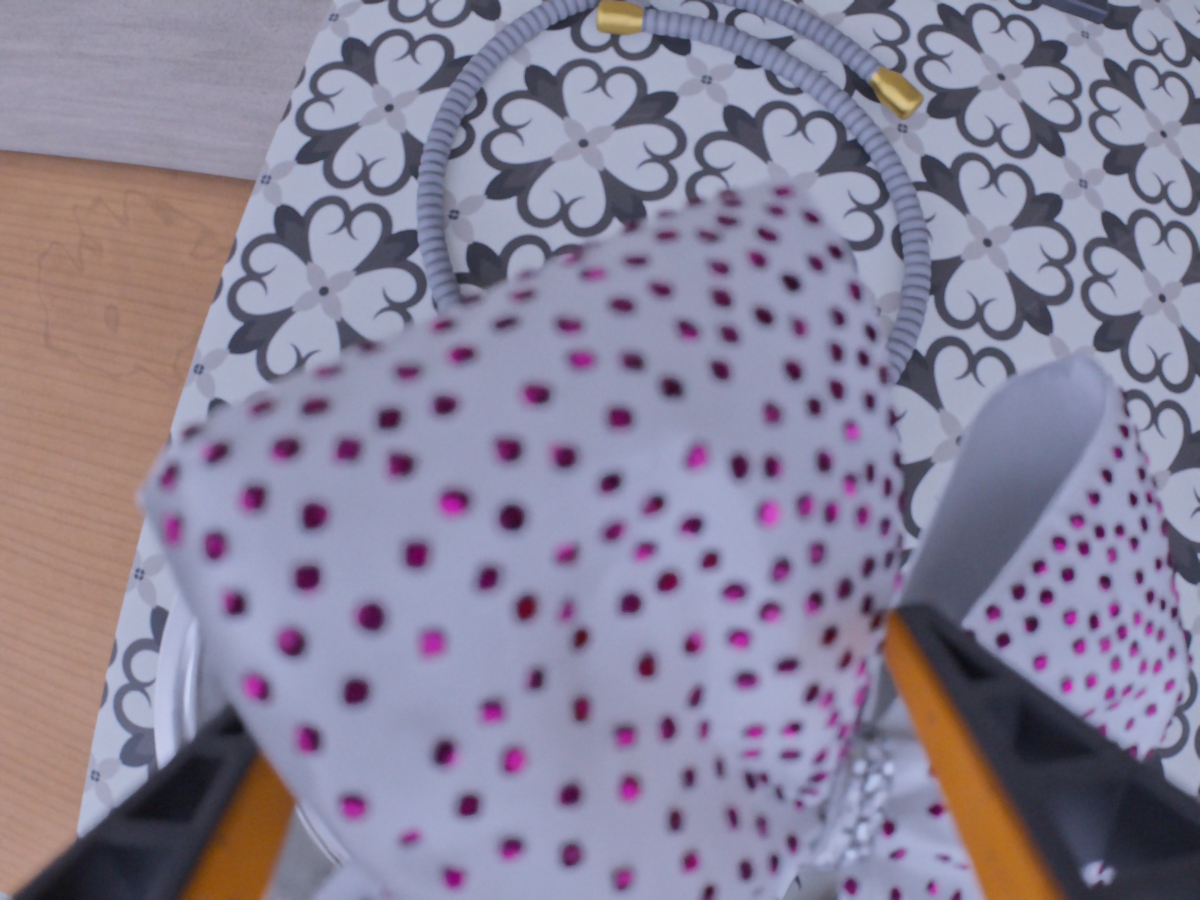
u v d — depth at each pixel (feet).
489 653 0.225
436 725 0.222
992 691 0.247
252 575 0.208
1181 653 0.404
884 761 0.345
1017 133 1.243
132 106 3.462
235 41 2.826
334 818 0.216
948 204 1.221
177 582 0.212
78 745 3.646
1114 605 0.373
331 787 0.214
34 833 3.563
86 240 4.110
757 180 1.231
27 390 3.968
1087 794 0.203
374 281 1.213
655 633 0.260
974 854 0.218
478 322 0.252
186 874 0.200
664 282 0.263
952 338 1.184
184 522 0.213
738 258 0.280
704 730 0.281
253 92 3.193
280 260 1.222
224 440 0.219
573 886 0.240
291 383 0.238
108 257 4.087
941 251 1.208
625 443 0.229
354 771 0.214
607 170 1.237
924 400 1.168
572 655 0.249
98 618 3.756
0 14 2.757
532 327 0.248
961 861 0.356
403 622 0.214
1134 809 0.200
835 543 0.274
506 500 0.219
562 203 1.229
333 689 0.210
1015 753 0.250
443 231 1.197
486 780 0.229
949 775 0.240
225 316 1.209
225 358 1.197
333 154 1.252
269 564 0.208
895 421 0.301
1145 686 0.394
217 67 3.030
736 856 0.280
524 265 1.213
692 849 0.265
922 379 1.174
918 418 1.164
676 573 0.254
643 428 0.233
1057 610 0.370
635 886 0.250
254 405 0.225
